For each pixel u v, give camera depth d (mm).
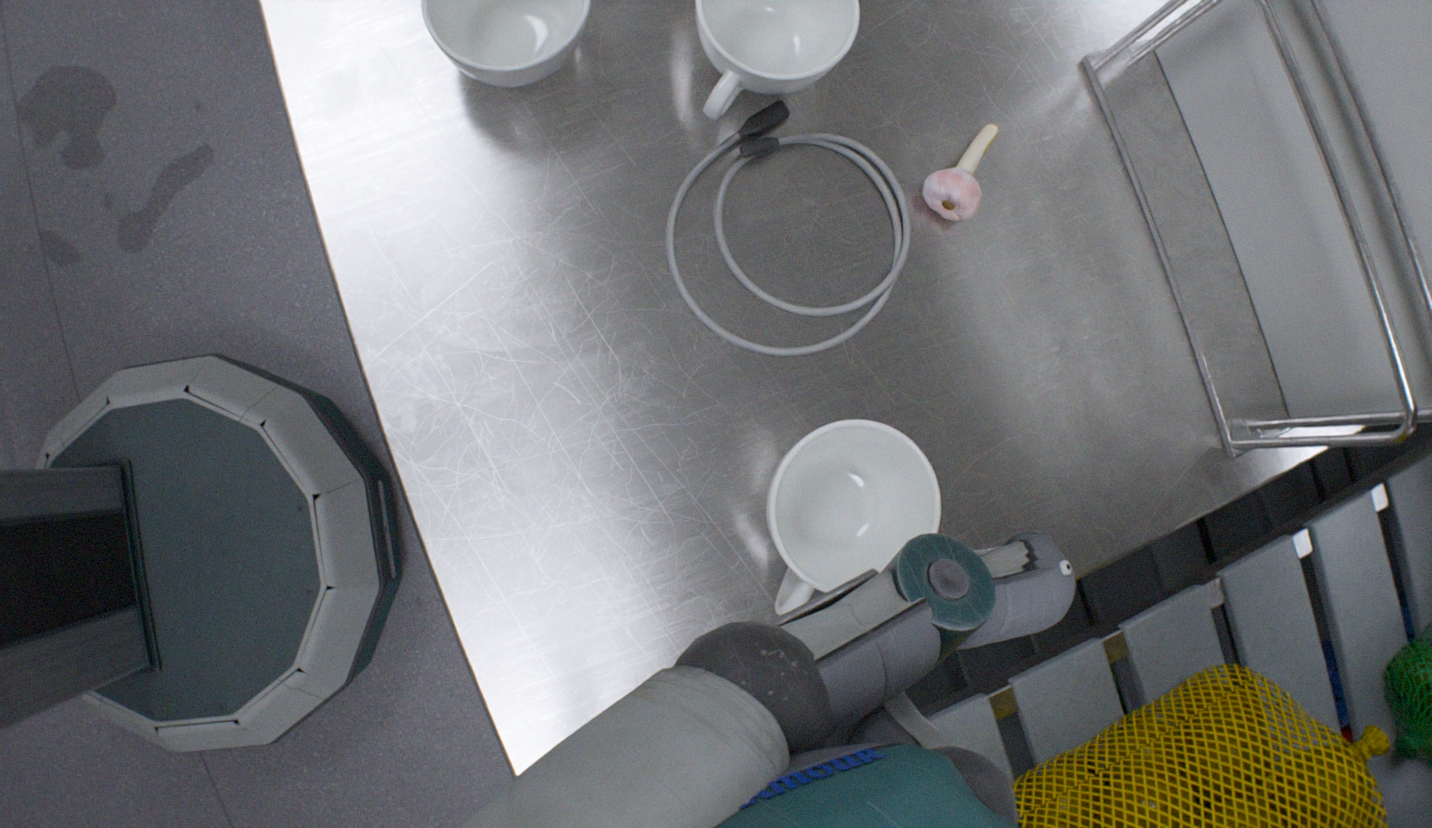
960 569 133
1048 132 581
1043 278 572
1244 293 588
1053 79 585
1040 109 581
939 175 536
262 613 1076
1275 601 585
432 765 1334
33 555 825
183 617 1059
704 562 527
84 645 893
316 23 513
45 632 819
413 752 1331
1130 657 569
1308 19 452
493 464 513
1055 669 555
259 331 1341
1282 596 586
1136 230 586
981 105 575
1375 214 458
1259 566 584
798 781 98
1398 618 603
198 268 1331
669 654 520
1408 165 423
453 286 516
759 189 548
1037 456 563
